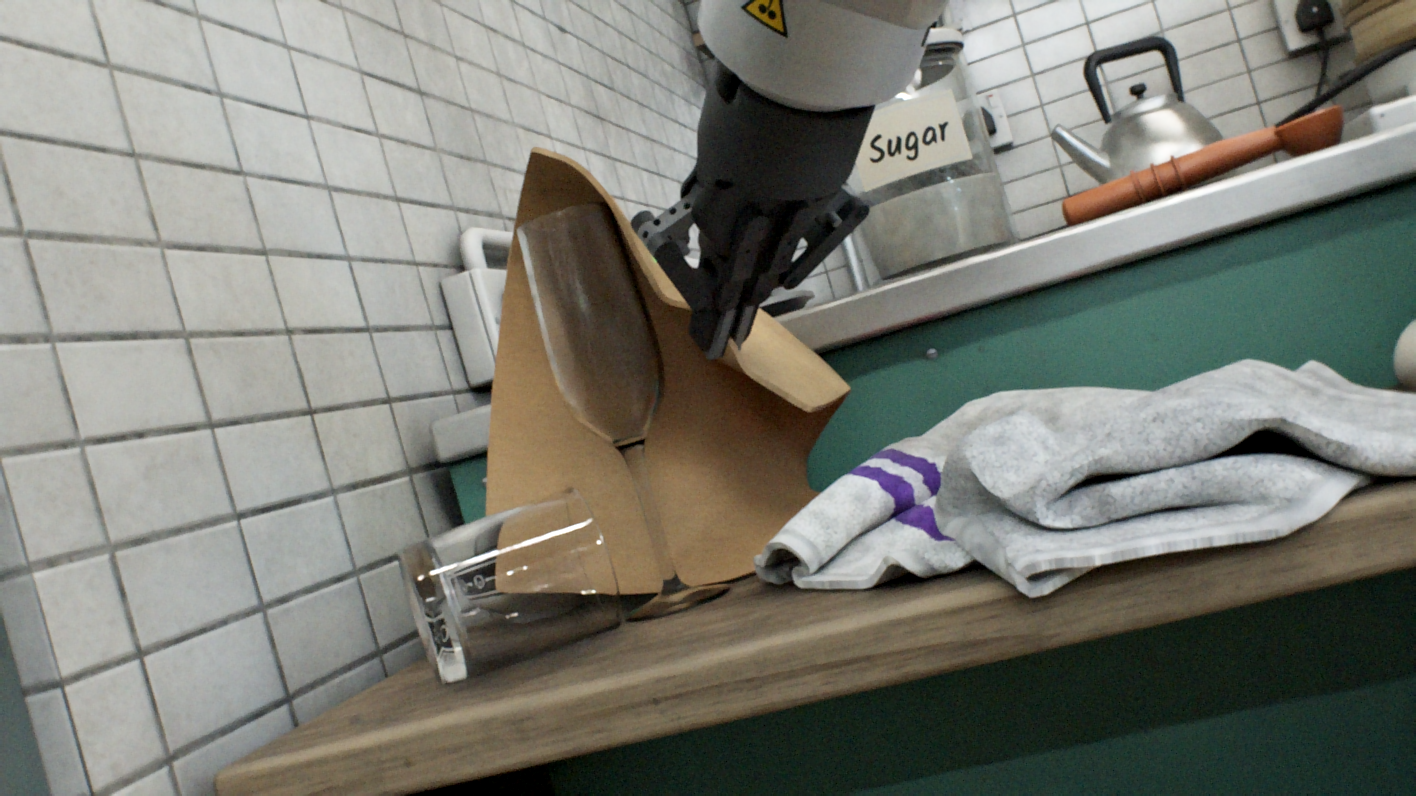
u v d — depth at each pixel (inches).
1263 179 30.66
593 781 36.04
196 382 28.29
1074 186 84.16
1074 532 20.73
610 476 29.72
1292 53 80.68
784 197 24.07
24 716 22.59
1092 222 31.71
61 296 25.17
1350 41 79.86
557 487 29.59
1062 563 19.54
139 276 27.51
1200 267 31.64
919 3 16.87
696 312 27.71
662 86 76.94
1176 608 19.91
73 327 25.24
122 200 27.69
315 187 35.48
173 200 29.36
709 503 30.06
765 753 34.81
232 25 33.84
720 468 30.59
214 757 25.52
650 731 22.07
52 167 25.96
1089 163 74.97
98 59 28.28
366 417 34.56
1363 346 30.84
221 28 33.30
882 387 33.64
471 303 40.65
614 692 22.18
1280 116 81.00
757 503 30.83
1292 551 19.47
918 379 33.41
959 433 28.86
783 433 32.78
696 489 30.04
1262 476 19.65
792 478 32.76
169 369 27.57
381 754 23.31
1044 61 84.28
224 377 29.27
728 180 24.17
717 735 35.12
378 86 40.95
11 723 22.30
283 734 27.67
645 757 35.64
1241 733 31.87
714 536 29.83
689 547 29.63
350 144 38.09
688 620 25.92
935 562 22.31
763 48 21.75
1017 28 84.60
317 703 29.08
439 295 40.79
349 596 31.45
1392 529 19.13
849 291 87.98
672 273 25.45
